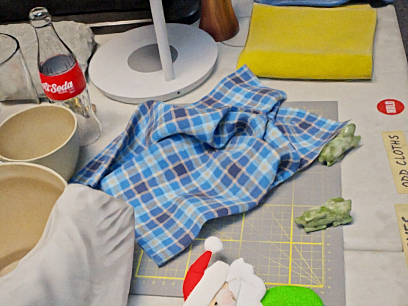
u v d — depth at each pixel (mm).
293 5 846
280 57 702
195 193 588
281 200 569
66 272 425
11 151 636
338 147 586
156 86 724
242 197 569
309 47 731
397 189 559
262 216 558
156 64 759
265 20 794
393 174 574
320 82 702
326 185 574
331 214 525
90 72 770
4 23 908
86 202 458
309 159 591
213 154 605
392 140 609
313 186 576
